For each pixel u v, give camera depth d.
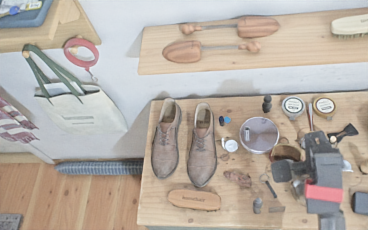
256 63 0.829
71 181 2.018
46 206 1.966
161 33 0.941
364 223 0.954
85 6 0.913
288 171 0.702
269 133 1.123
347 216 0.971
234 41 0.877
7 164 2.165
